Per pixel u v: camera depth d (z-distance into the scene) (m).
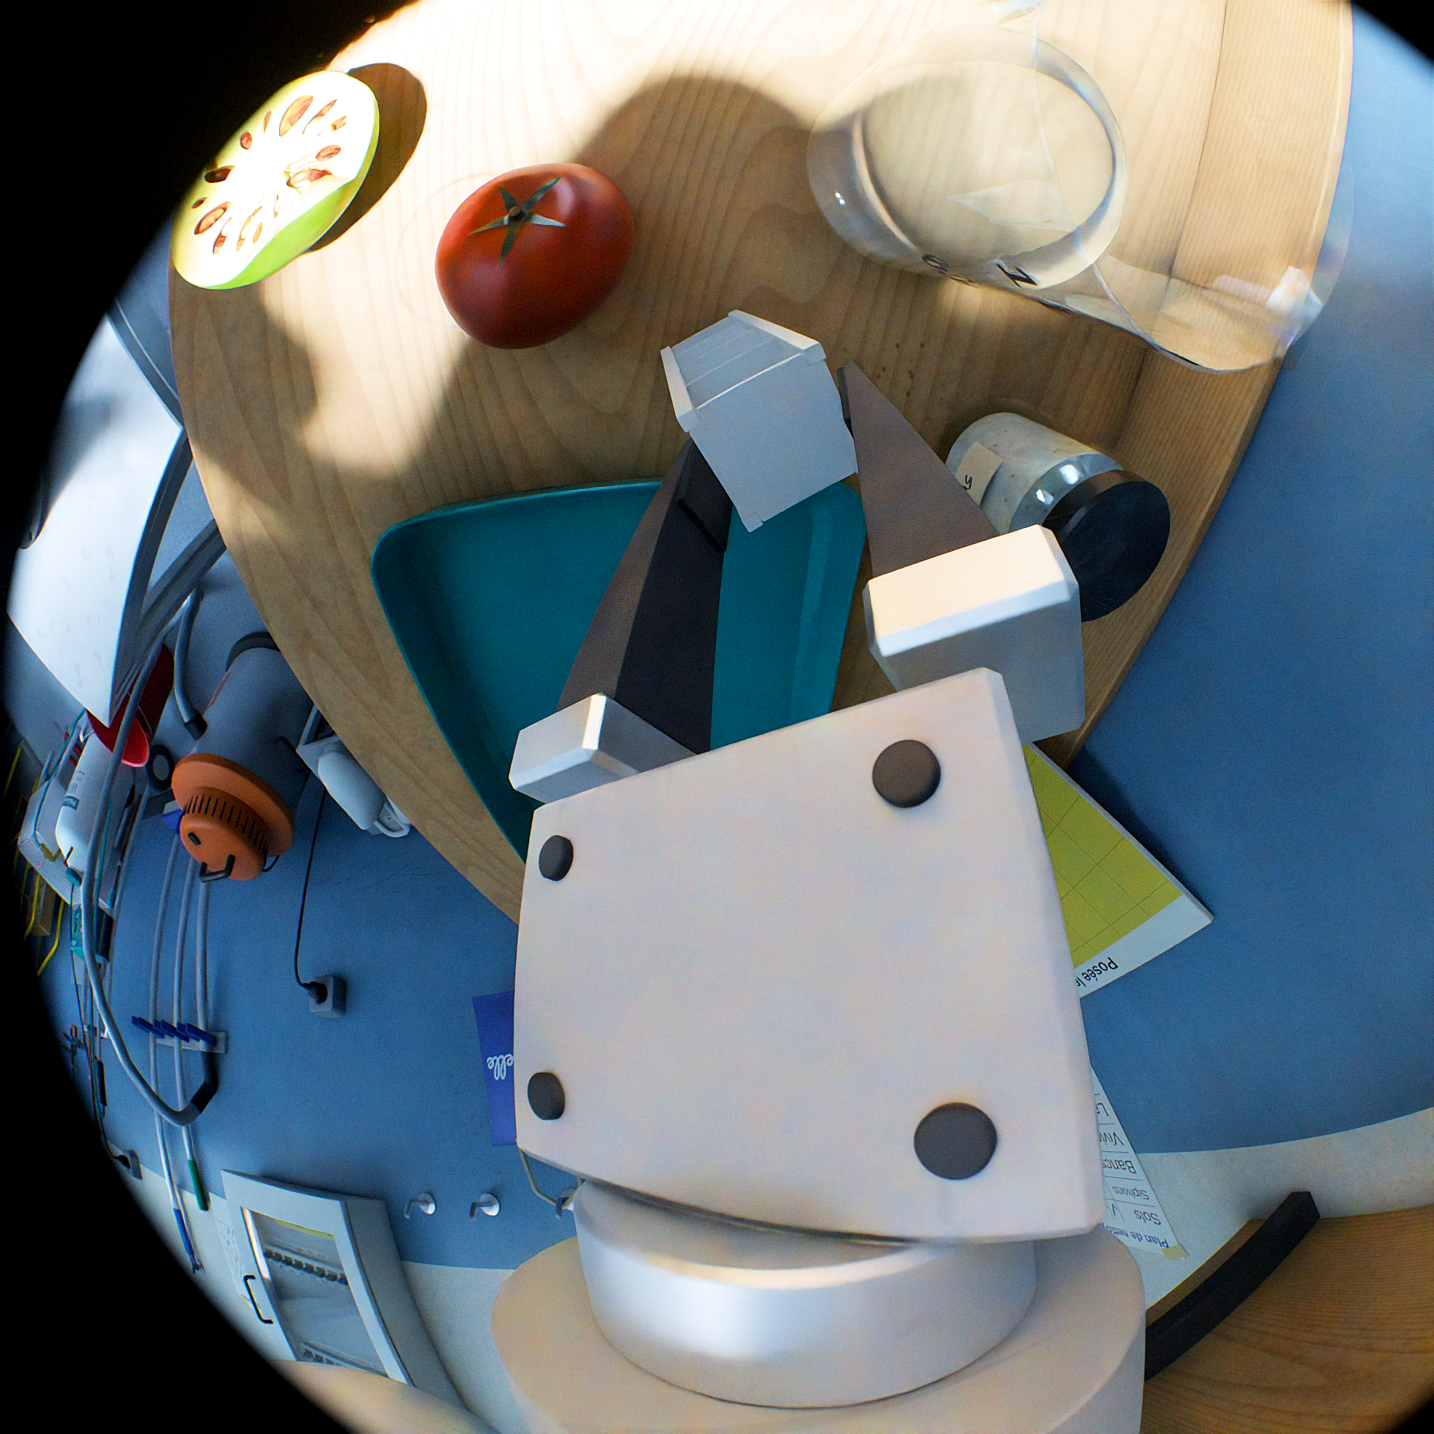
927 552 0.063
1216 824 0.269
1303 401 0.157
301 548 0.127
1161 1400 0.078
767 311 0.158
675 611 0.097
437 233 0.078
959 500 0.066
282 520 0.113
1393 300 0.089
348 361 0.092
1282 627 0.208
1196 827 0.284
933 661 0.056
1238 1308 0.124
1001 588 0.051
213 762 0.425
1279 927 0.229
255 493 0.096
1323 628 0.186
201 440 0.060
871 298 0.167
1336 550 0.169
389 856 0.790
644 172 0.097
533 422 0.154
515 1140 0.507
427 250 0.081
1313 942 0.206
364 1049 0.530
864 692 0.358
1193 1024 0.295
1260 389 0.168
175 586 0.183
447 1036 0.610
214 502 0.082
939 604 0.053
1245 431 0.186
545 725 0.074
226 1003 0.413
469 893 0.794
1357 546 0.158
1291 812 0.219
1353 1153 0.153
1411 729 0.149
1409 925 0.150
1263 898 0.239
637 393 0.165
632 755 0.075
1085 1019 0.419
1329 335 0.128
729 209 0.121
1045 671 0.060
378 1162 0.403
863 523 0.222
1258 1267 0.143
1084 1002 0.419
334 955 0.616
